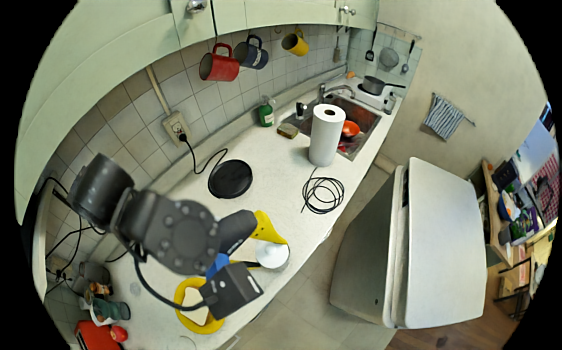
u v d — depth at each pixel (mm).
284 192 615
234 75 400
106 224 78
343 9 350
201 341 304
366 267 638
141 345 225
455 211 464
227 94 633
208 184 631
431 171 588
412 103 1096
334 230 1427
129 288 343
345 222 1466
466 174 988
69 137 171
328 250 1325
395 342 751
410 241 426
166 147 532
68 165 191
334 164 689
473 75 500
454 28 381
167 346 261
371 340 816
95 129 253
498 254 337
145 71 311
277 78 803
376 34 887
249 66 434
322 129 527
